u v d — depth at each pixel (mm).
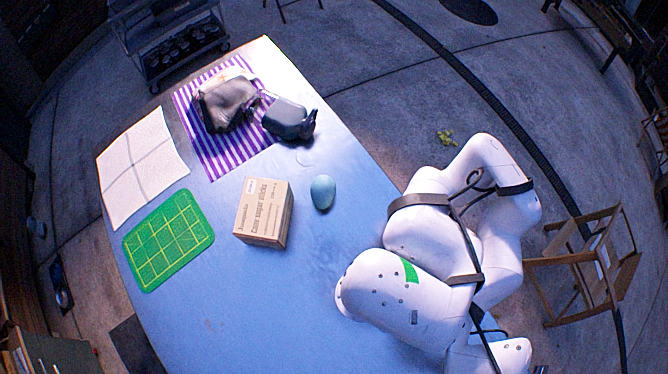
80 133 1841
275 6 2324
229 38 1979
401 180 1705
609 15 1821
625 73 2529
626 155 1870
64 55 1997
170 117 791
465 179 502
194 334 576
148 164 732
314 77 1978
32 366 366
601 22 1789
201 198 699
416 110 1890
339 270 644
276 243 579
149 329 569
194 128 773
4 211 916
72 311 1290
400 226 408
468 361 346
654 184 1766
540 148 1821
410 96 1932
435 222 403
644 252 1475
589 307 926
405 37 2169
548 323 1307
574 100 2049
